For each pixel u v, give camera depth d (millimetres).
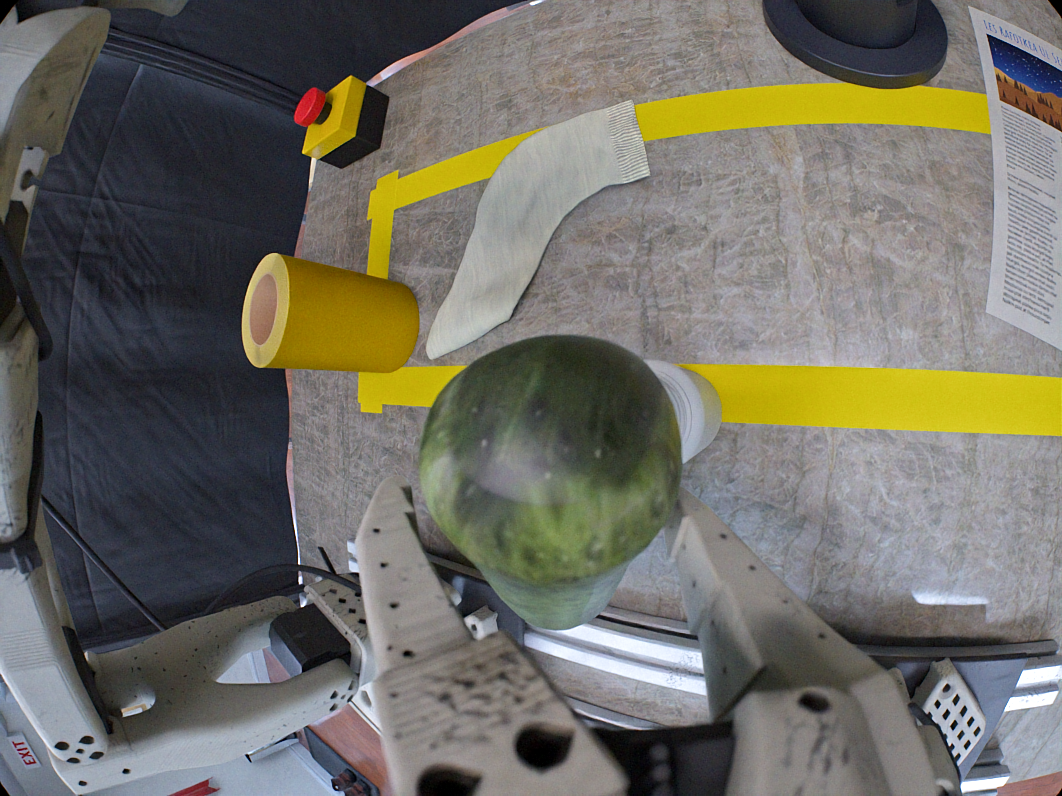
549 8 266
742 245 209
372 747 1832
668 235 231
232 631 144
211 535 360
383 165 362
